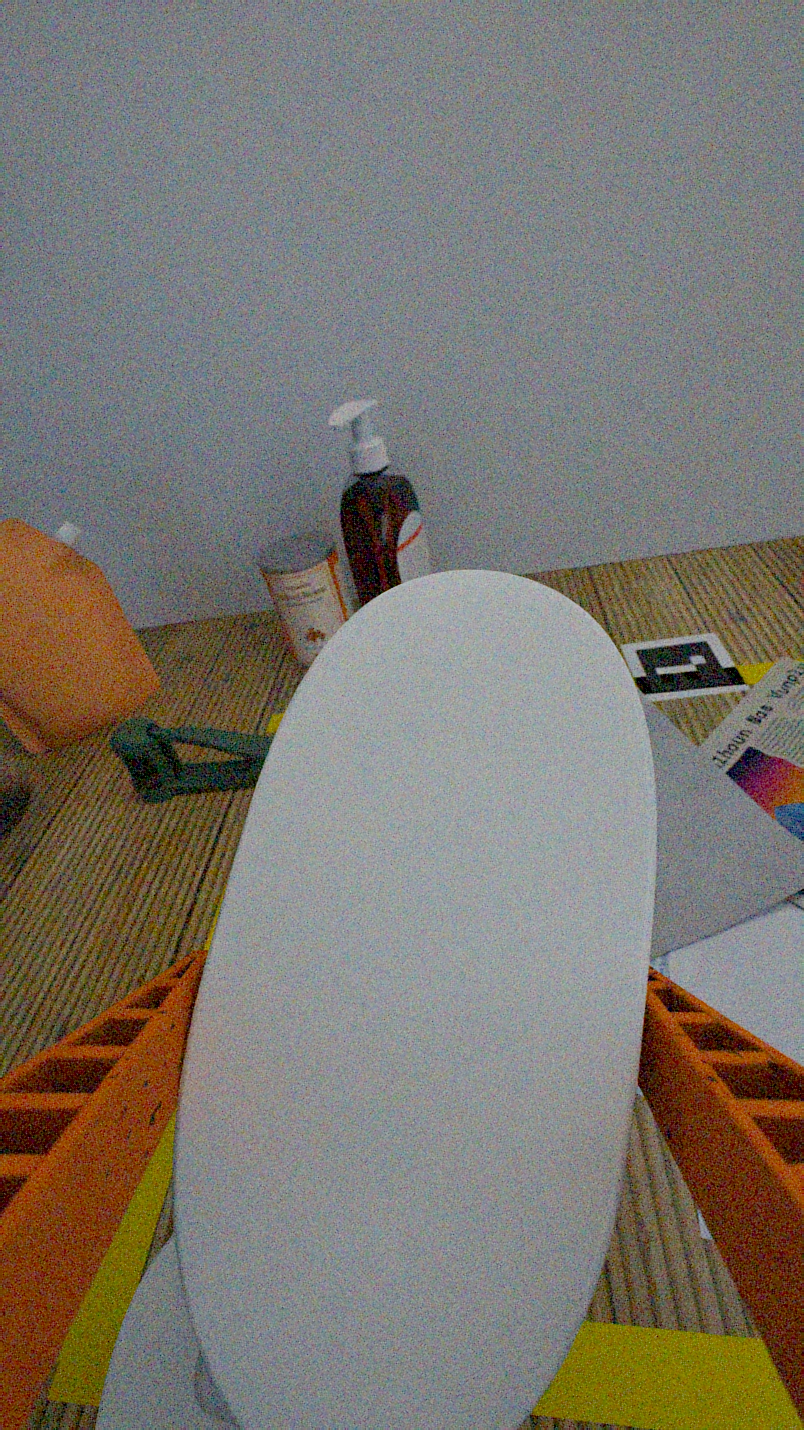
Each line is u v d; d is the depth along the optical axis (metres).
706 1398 0.211
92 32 0.420
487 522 0.623
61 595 0.527
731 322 0.498
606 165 0.443
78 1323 0.258
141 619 0.732
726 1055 0.084
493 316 0.507
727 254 0.471
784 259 0.471
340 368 0.540
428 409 0.557
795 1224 0.061
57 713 0.559
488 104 0.428
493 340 0.518
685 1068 0.084
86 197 0.477
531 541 0.633
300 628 0.568
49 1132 0.075
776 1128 0.073
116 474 0.617
